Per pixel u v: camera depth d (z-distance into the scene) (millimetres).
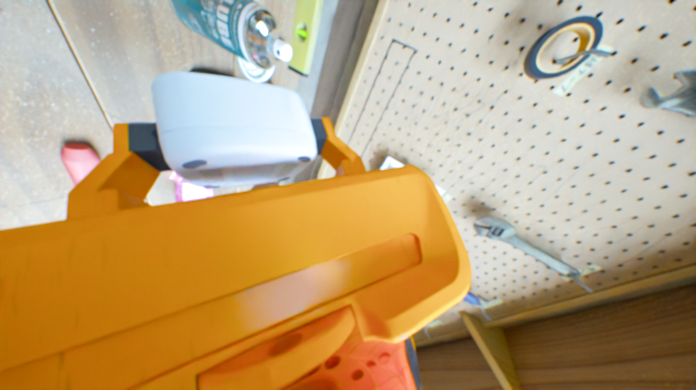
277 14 339
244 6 187
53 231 51
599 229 312
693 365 269
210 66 297
